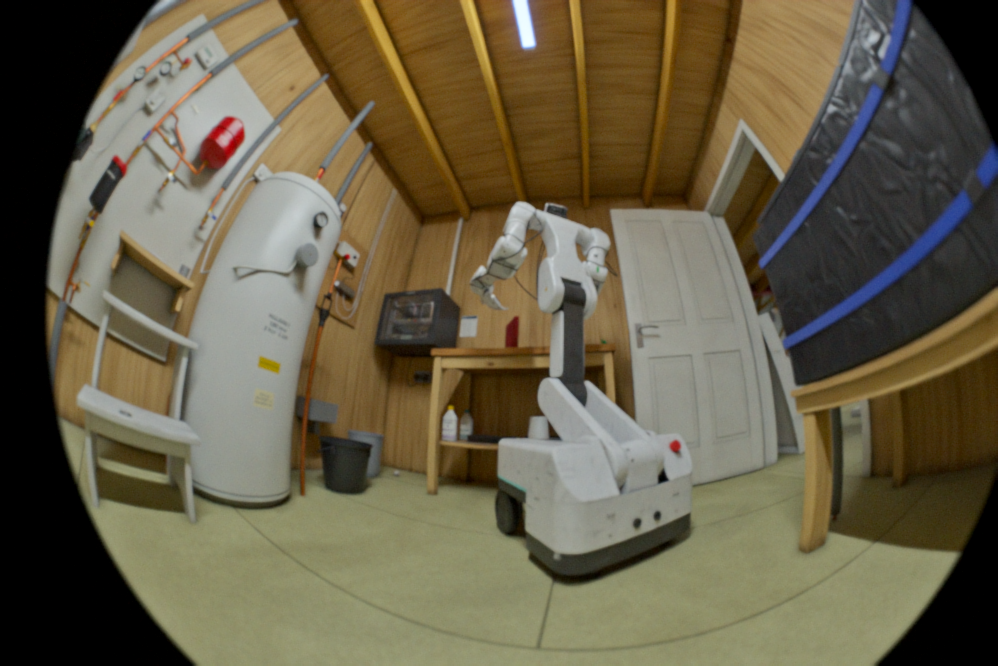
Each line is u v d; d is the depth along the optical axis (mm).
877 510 221
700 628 217
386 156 2063
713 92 1409
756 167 1958
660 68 1339
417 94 1558
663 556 560
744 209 2518
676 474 694
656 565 516
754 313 1677
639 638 239
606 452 686
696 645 176
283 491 609
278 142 973
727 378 1504
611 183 2448
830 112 240
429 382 2102
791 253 497
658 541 581
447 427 1544
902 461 242
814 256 414
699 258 1855
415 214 2694
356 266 1818
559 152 2149
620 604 365
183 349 378
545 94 1643
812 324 434
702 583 367
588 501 554
